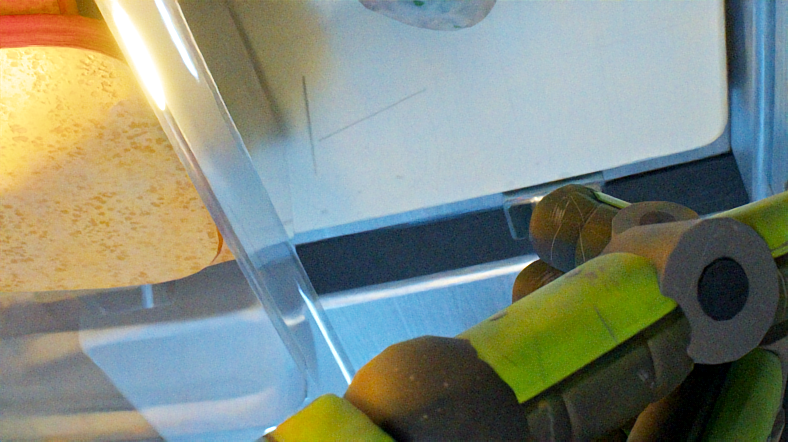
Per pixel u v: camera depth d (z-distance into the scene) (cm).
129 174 29.5
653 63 36.7
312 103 37.3
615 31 35.6
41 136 28.3
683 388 12.7
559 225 17.1
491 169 40.2
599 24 35.4
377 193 40.8
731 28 37.9
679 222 12.3
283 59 35.8
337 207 41.3
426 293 49.3
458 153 39.4
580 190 17.6
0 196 29.9
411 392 10.6
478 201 44.5
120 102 27.6
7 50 26.1
